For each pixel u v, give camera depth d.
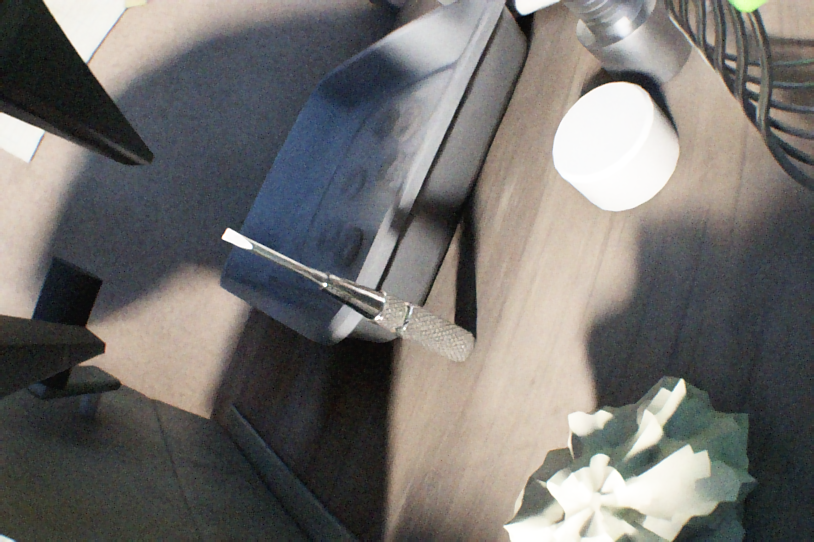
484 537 0.119
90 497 0.115
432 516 0.136
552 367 0.126
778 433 0.074
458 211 0.180
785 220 0.088
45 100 0.052
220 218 0.335
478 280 0.164
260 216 0.320
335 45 0.365
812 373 0.073
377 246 0.158
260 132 0.344
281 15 0.340
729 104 0.108
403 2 0.374
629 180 0.117
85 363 0.291
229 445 0.242
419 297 0.175
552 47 0.183
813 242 0.080
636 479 0.064
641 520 0.063
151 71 0.297
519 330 0.141
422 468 0.148
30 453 0.116
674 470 0.062
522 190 0.164
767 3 0.104
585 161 0.123
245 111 0.336
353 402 0.192
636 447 0.068
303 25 0.350
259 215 0.320
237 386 0.301
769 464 0.073
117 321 0.302
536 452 0.119
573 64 0.168
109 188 0.292
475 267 0.168
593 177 0.119
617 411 0.076
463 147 0.175
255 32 0.332
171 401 0.325
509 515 0.116
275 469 0.211
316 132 0.331
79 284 0.133
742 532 0.067
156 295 0.316
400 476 0.154
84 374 0.165
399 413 0.167
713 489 0.056
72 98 0.056
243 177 0.341
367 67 0.282
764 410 0.078
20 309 0.265
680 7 0.068
